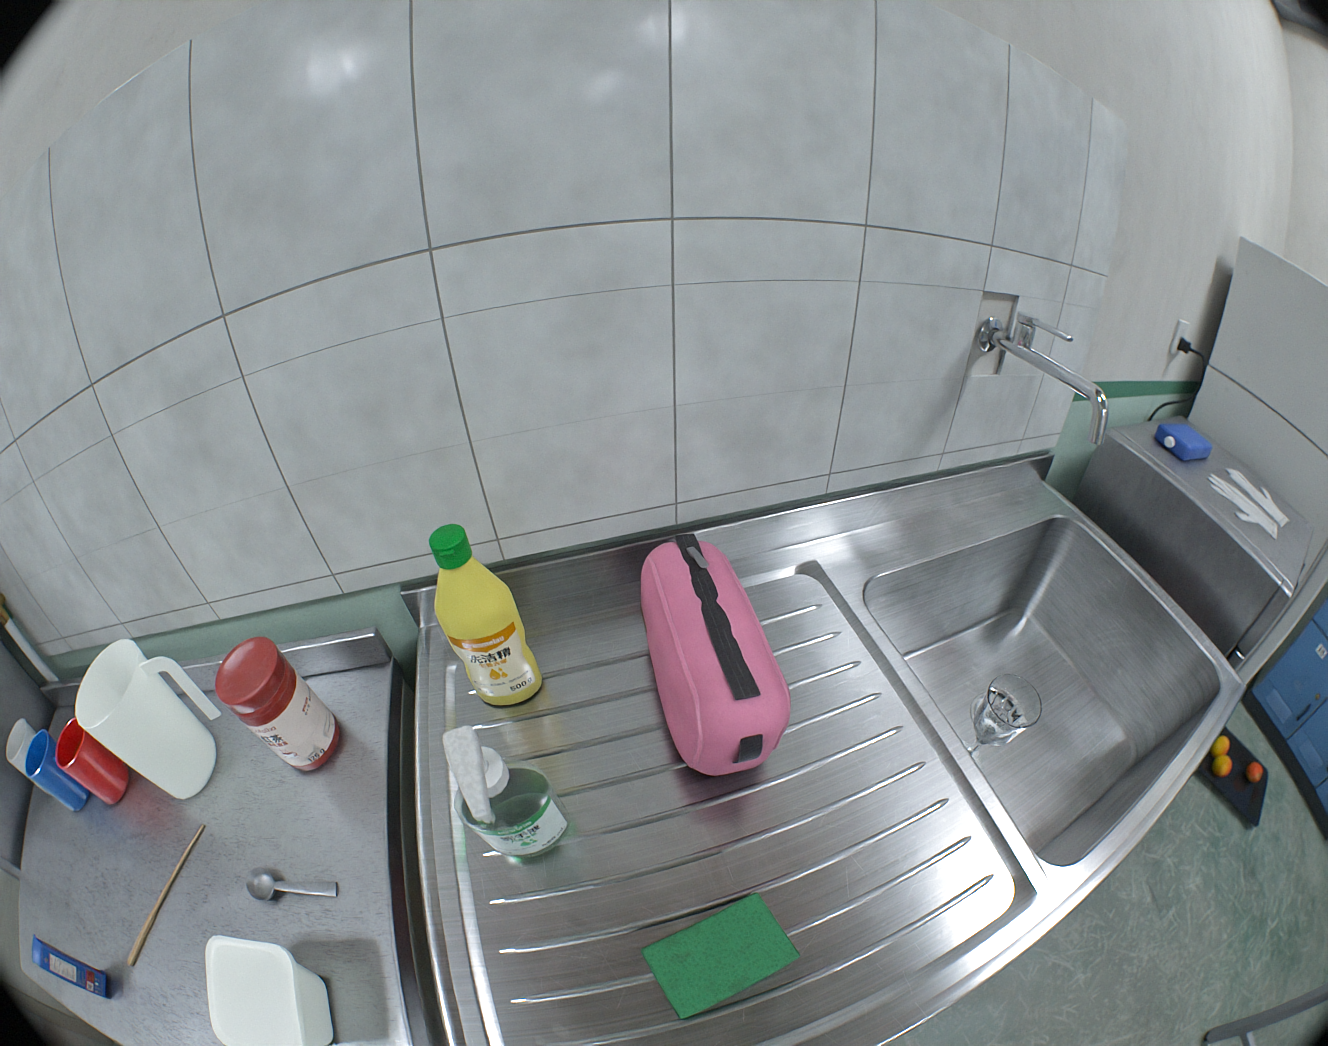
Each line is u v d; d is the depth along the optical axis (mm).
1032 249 478
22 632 282
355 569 475
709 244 394
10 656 241
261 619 473
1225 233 558
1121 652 612
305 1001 178
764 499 598
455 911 304
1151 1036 338
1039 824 511
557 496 506
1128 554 620
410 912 328
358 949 257
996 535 668
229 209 230
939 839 353
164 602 394
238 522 389
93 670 260
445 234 322
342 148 246
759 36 278
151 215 191
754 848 365
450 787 395
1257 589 411
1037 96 339
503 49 241
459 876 330
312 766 382
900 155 374
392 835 358
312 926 261
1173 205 483
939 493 692
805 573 623
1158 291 605
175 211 203
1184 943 512
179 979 153
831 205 396
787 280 436
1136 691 577
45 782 182
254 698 312
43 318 160
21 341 148
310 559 447
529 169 312
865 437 588
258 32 144
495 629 406
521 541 526
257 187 232
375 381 372
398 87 233
